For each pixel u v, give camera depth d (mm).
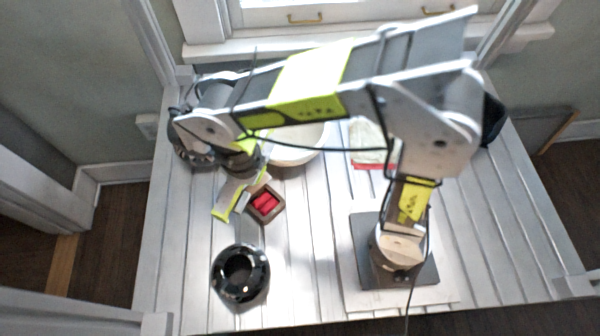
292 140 722
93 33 865
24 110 1087
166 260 604
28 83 988
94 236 1428
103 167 1426
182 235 628
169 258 606
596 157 1677
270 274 559
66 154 1337
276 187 681
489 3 970
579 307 1324
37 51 893
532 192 687
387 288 575
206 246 618
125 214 1480
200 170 697
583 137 1715
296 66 311
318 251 618
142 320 523
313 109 278
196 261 604
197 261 604
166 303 569
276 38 932
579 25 1045
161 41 718
